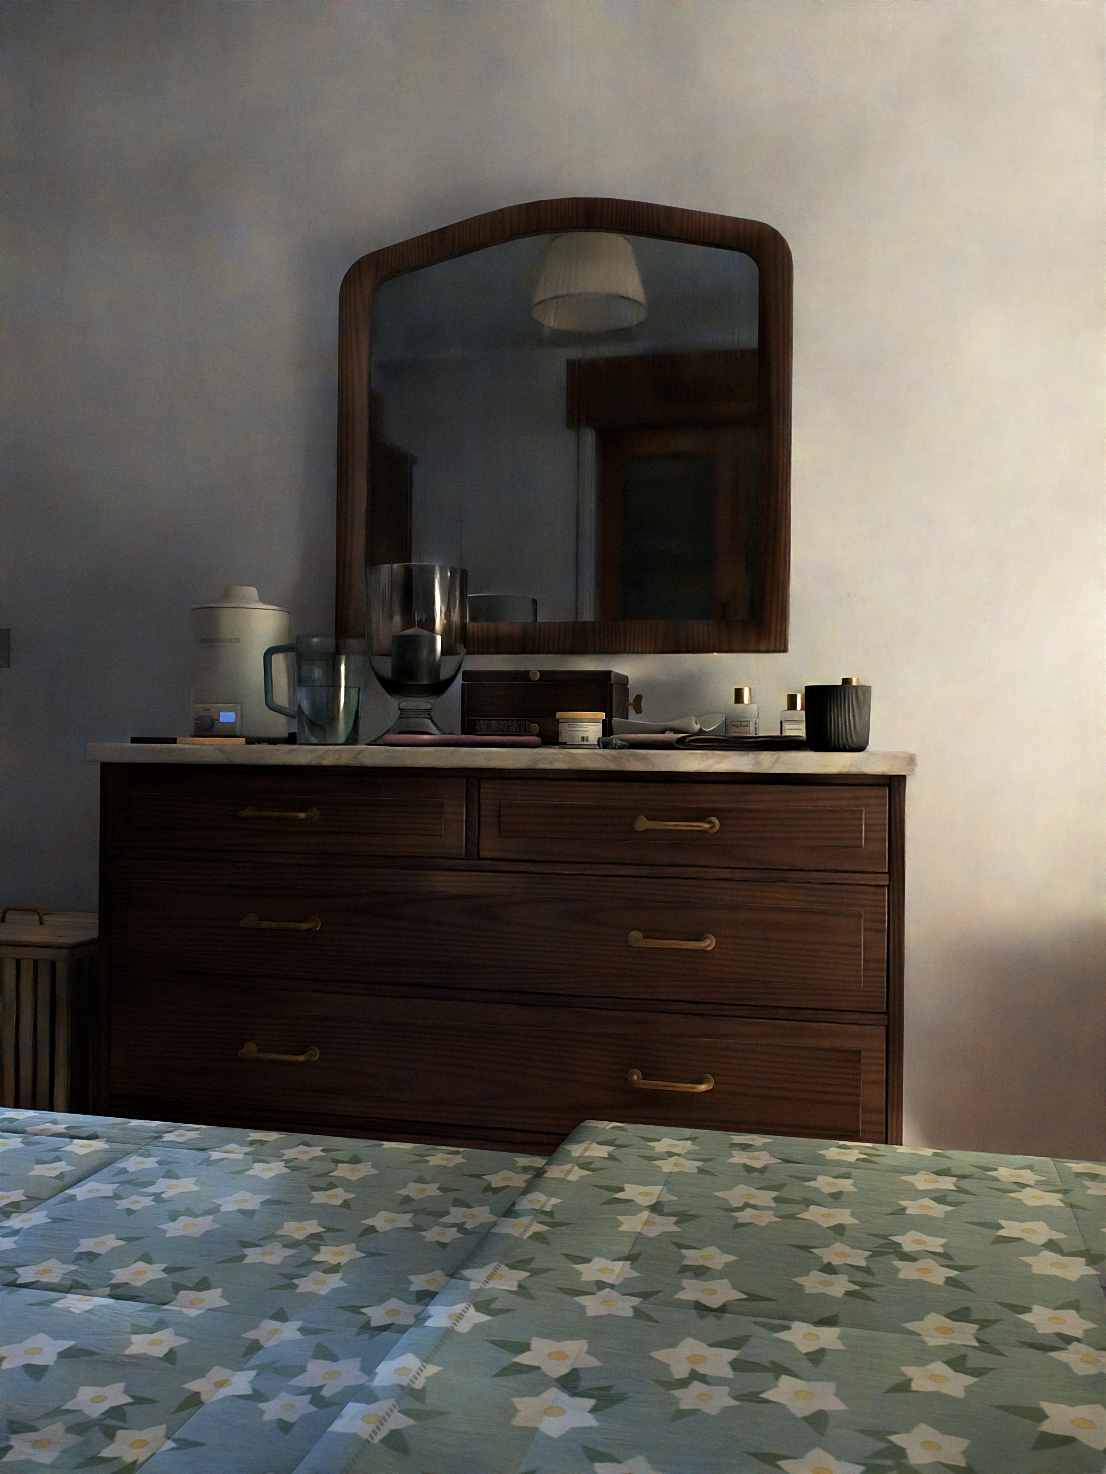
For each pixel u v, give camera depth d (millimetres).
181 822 1944
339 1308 700
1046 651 2128
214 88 2484
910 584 2179
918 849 2174
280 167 2451
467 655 2361
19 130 2584
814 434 2216
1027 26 2137
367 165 2410
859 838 1711
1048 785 2126
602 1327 621
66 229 2558
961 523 2160
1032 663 2133
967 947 2155
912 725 2177
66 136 2559
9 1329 671
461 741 1897
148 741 2006
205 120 2488
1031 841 2132
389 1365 578
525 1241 724
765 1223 758
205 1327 676
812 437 2217
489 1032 1830
